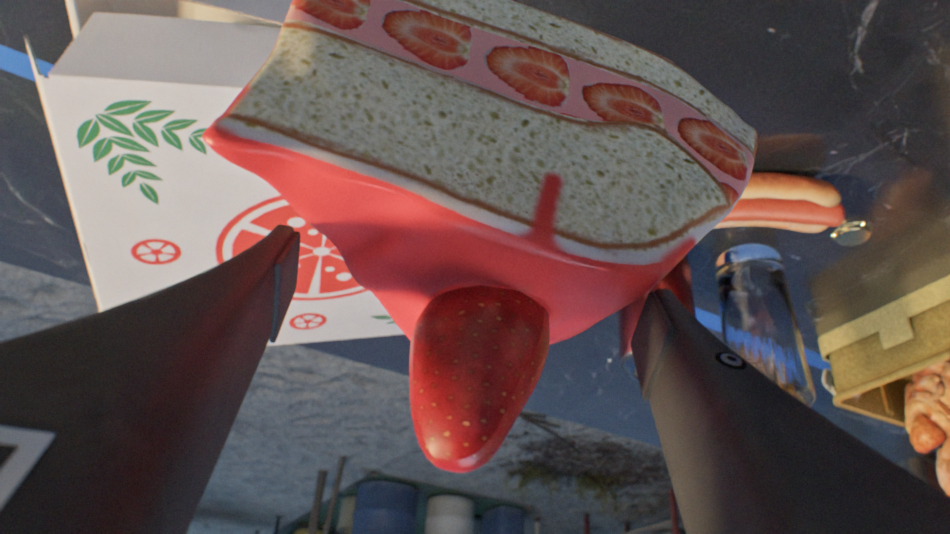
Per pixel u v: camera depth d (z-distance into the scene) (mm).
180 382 85
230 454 4198
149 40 390
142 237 483
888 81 488
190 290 103
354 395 3350
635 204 135
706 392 109
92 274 506
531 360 127
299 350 2984
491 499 4654
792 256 663
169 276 527
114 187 438
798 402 106
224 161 437
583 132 143
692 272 695
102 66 374
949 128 520
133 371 83
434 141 130
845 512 84
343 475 4413
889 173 563
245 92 123
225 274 110
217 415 96
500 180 129
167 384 83
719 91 504
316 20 137
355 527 4343
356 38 137
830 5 442
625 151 143
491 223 124
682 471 112
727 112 167
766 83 495
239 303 104
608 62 158
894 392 805
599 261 126
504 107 140
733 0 443
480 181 128
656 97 157
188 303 100
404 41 142
